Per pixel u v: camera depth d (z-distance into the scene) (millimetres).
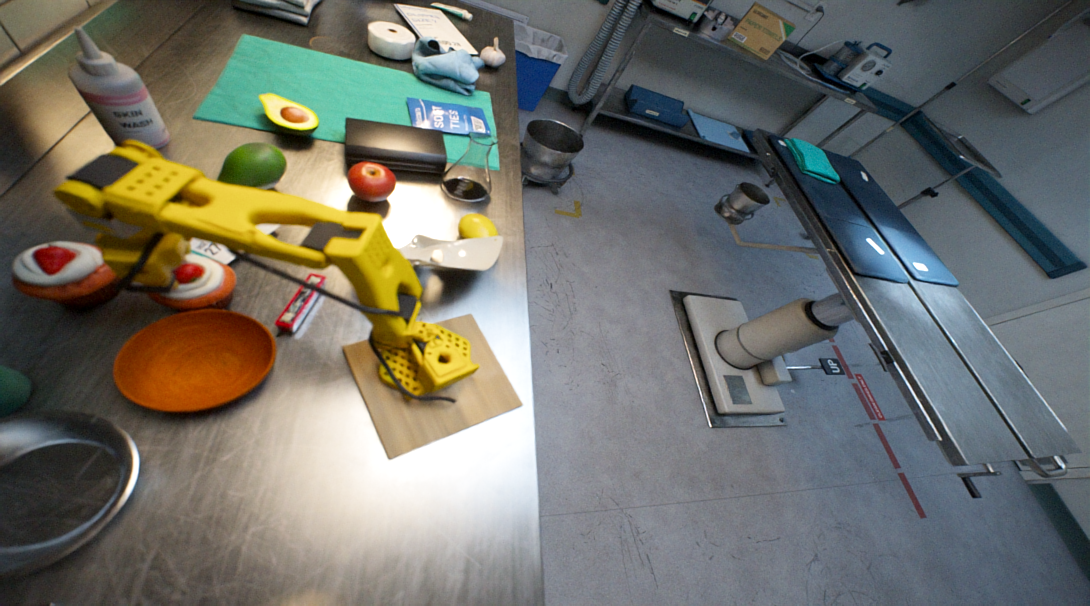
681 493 1455
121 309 418
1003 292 2438
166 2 641
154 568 320
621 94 2675
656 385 1696
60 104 489
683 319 1968
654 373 1729
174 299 397
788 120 3078
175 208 262
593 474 1384
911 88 2863
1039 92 2358
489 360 524
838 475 1758
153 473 354
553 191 2177
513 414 503
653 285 2050
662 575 1271
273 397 422
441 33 970
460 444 461
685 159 2976
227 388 401
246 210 282
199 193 278
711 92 2813
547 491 1299
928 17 2396
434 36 953
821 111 3014
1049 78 2325
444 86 845
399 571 375
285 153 613
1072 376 2122
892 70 2722
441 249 563
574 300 1808
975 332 1246
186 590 320
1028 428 1037
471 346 527
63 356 378
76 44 493
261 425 404
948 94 2864
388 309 335
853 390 2129
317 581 351
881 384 2245
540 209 2083
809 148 1528
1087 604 1834
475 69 845
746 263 2464
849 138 3282
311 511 378
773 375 1775
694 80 2719
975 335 1234
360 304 324
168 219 259
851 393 2109
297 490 384
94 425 328
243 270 488
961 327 1231
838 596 1432
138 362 371
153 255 305
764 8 2091
